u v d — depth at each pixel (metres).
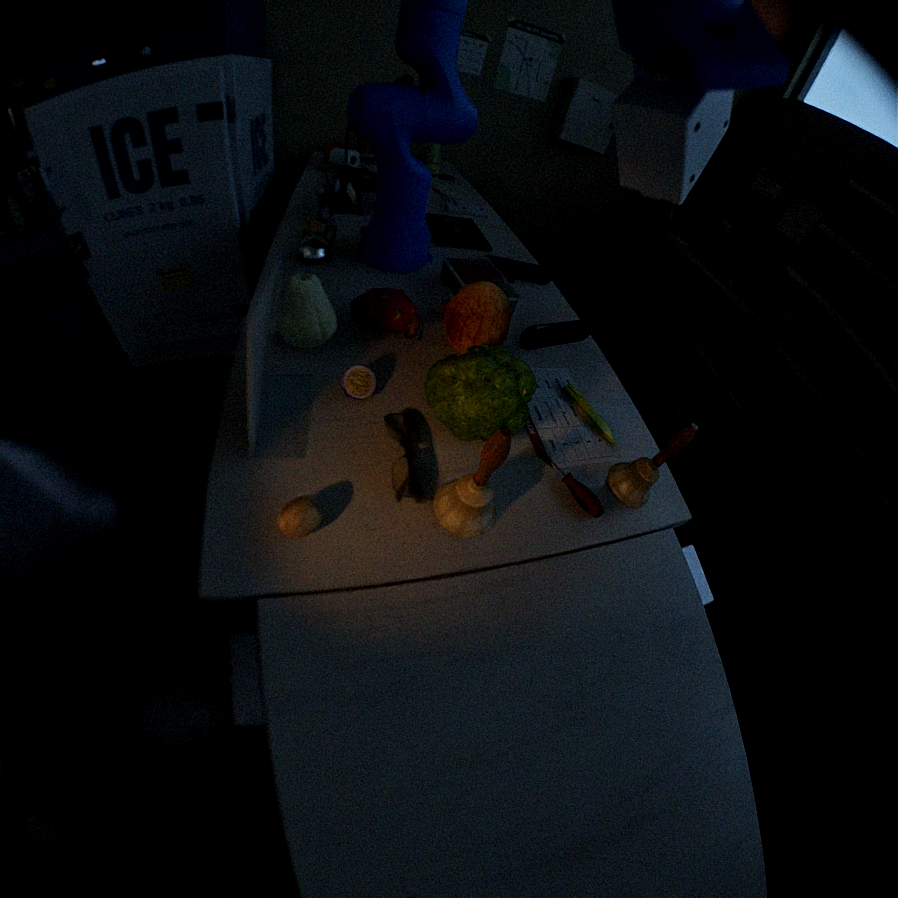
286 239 0.738
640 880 0.211
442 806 0.255
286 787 0.238
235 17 0.479
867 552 1.059
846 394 1.168
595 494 0.494
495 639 0.361
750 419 1.514
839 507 1.202
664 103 0.139
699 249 1.597
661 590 0.428
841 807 0.307
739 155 1.368
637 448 0.565
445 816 0.249
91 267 0.878
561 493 0.483
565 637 0.374
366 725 0.289
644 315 2.128
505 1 0.797
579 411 0.580
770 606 1.359
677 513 0.507
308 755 0.261
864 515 1.090
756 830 0.235
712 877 0.202
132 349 1.325
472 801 0.262
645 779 0.286
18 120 0.496
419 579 0.392
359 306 0.555
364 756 0.272
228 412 0.447
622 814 0.262
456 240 0.841
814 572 1.265
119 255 0.900
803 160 0.999
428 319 0.637
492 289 0.495
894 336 0.788
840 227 0.964
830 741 0.557
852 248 0.827
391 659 0.331
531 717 0.319
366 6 0.763
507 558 0.416
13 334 1.006
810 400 1.379
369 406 0.499
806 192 1.068
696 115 0.134
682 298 1.791
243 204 0.986
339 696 0.300
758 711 1.048
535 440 0.524
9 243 0.666
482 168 1.588
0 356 1.020
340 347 0.554
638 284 2.122
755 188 1.363
